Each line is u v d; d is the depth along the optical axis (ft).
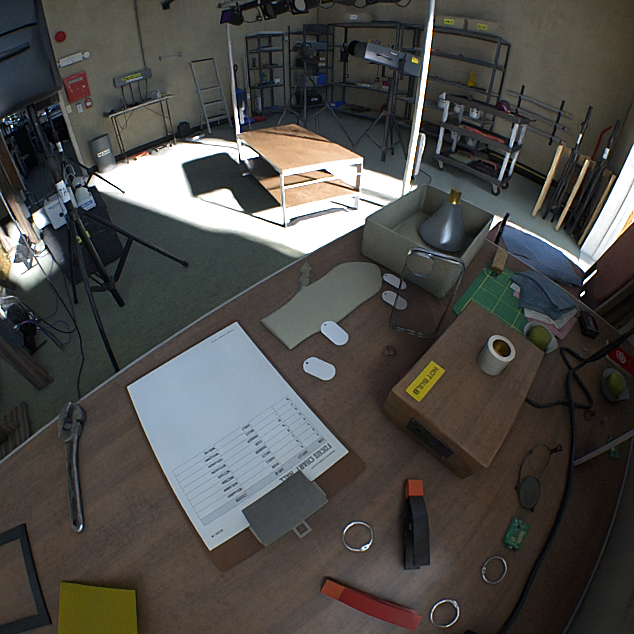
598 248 6.225
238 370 1.432
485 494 1.027
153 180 9.247
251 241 6.371
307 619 0.737
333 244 2.119
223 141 11.913
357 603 0.713
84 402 1.274
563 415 1.229
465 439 0.970
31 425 3.374
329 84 14.453
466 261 1.820
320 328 1.600
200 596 0.767
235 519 0.982
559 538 0.829
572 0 4.441
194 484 1.062
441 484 1.078
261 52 12.713
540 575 0.740
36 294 5.433
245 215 7.130
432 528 0.959
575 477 1.002
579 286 2.378
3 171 5.043
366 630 0.701
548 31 6.072
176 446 1.165
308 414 1.291
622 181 4.722
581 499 0.923
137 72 9.292
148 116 11.384
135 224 7.161
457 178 9.286
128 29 7.594
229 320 1.655
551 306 1.626
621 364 1.380
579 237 7.384
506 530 0.908
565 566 0.734
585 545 0.770
